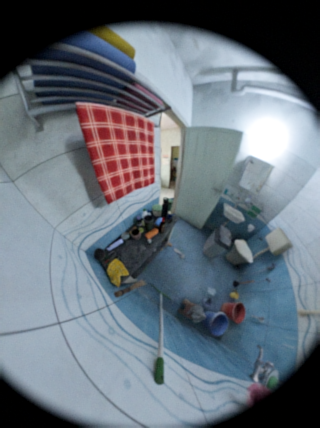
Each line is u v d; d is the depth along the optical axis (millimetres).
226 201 969
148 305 546
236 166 492
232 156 375
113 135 145
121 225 685
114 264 532
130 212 694
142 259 561
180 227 1705
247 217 729
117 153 205
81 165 219
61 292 94
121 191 334
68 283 141
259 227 558
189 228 1661
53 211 211
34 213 121
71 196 261
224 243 757
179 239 1494
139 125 163
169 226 762
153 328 216
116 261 548
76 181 245
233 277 735
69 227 317
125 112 94
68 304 85
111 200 324
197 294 766
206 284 832
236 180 619
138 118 134
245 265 670
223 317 308
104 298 239
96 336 59
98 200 404
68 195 246
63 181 194
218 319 349
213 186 862
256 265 433
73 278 180
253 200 520
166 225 774
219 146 410
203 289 793
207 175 827
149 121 166
